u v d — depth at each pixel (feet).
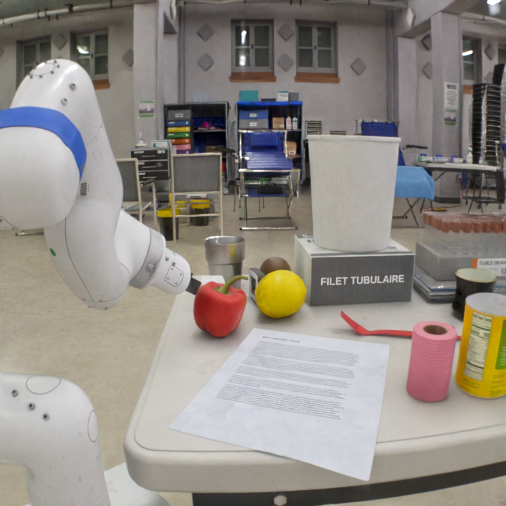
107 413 5.814
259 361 1.974
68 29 31.273
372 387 1.729
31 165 0.977
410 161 32.475
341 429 1.472
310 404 1.633
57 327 8.586
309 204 24.352
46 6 27.077
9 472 4.435
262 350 2.079
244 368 1.914
